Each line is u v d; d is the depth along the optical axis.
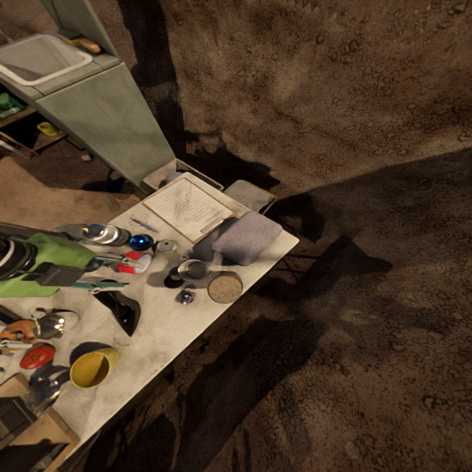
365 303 0.756
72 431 0.440
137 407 1.018
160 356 0.499
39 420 0.435
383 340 0.615
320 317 0.816
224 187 1.540
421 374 0.479
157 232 0.619
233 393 0.760
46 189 1.509
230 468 0.572
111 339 0.511
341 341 0.680
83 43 0.688
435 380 0.452
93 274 0.573
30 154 1.632
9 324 0.504
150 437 0.848
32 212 1.434
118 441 0.906
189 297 0.533
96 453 0.912
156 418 0.896
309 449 0.493
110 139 0.933
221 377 0.855
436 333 0.549
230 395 0.761
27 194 1.490
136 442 0.860
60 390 0.418
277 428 0.567
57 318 0.513
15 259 0.193
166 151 1.255
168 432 0.830
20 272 0.196
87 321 0.526
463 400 0.393
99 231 0.500
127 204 1.471
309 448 0.495
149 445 0.826
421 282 0.693
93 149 0.916
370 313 0.715
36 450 0.417
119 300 0.471
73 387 0.472
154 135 1.091
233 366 0.865
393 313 0.670
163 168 1.303
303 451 0.497
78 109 0.750
